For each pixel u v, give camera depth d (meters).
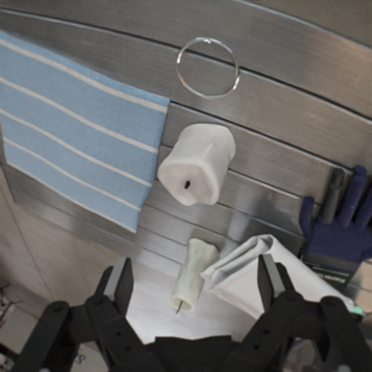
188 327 2.851
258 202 0.437
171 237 0.573
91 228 0.663
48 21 0.350
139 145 0.437
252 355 0.104
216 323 2.558
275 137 0.358
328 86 0.293
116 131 0.435
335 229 0.389
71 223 0.683
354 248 0.399
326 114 0.314
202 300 2.333
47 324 0.127
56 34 0.360
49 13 0.341
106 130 0.441
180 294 0.476
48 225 2.429
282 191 0.410
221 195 0.454
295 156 0.364
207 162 0.336
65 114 0.448
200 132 0.368
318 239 0.413
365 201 0.345
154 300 2.666
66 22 0.345
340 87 0.288
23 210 2.433
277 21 0.268
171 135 0.411
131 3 0.304
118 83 0.378
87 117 0.437
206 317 2.537
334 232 0.393
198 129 0.371
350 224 0.375
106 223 0.624
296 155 0.363
